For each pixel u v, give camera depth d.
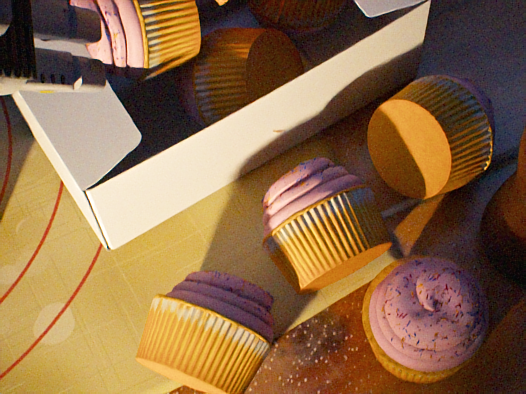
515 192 0.538
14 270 0.591
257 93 0.574
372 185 0.612
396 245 0.597
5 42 0.351
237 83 0.569
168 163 0.547
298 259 0.544
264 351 0.536
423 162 0.569
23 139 0.624
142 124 0.624
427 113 0.556
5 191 0.610
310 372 0.570
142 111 0.627
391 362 0.539
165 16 0.549
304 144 0.621
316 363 0.571
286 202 0.547
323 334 0.578
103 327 0.578
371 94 0.623
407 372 0.538
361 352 0.574
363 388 0.566
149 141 0.619
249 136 0.574
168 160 0.544
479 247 0.597
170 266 0.592
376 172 0.615
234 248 0.596
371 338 0.543
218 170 0.587
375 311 0.545
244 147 0.582
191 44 0.565
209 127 0.539
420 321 0.524
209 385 0.518
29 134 0.625
